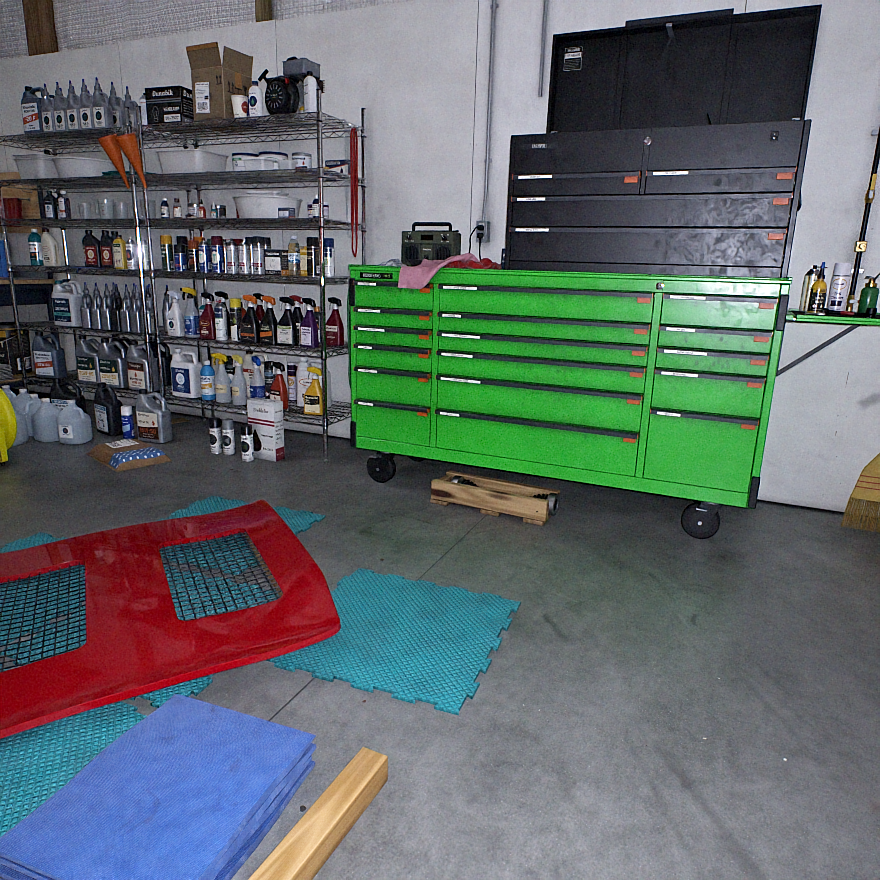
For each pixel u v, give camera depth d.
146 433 3.940
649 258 2.584
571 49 3.074
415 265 3.179
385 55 3.476
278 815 1.316
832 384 2.974
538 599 2.216
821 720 1.654
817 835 1.315
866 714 1.681
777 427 3.106
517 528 2.810
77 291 4.285
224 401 3.907
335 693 1.707
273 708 1.643
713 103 2.883
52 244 4.225
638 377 2.635
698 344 2.516
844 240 2.834
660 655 1.914
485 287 2.780
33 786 1.370
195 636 1.808
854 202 2.790
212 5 3.961
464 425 2.997
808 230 2.880
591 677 1.802
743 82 2.823
